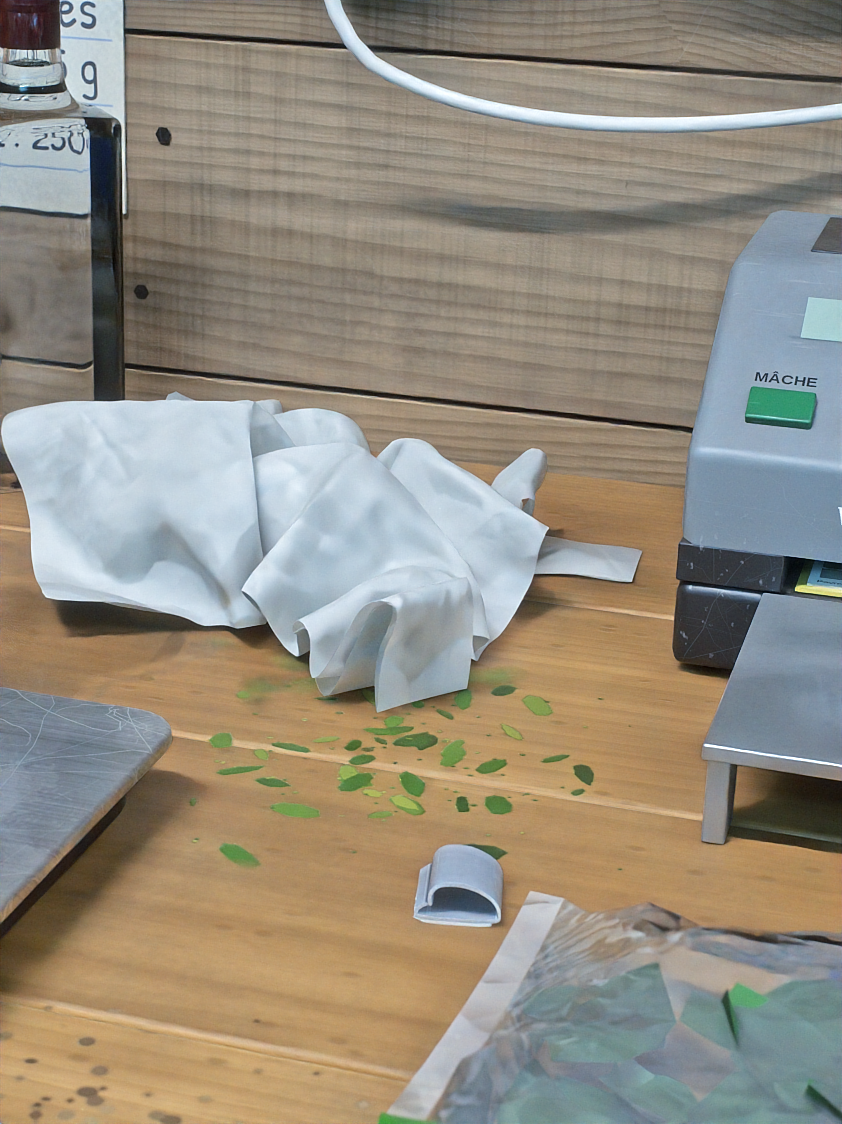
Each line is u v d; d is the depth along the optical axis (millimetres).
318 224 1100
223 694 820
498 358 1096
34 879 621
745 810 741
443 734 792
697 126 993
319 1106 567
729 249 1044
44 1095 567
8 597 909
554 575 957
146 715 727
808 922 669
